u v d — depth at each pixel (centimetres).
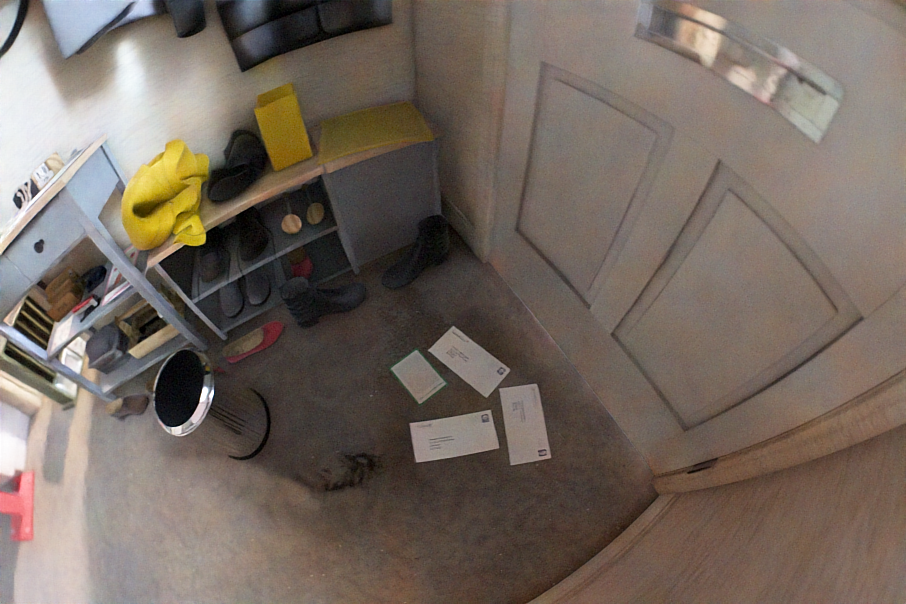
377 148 76.2
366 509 65.2
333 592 49.5
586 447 75.1
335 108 89.8
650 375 61.7
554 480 70.3
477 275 109.1
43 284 40.7
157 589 32.8
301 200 98.1
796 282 24.6
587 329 76.1
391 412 81.5
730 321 37.8
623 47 33.1
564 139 56.3
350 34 71.6
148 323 81.1
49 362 37.8
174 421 52.3
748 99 21.3
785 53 13.2
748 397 36.8
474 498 68.2
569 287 76.6
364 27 68.0
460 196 108.8
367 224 96.2
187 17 31.9
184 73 48.9
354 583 52.0
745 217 29.9
